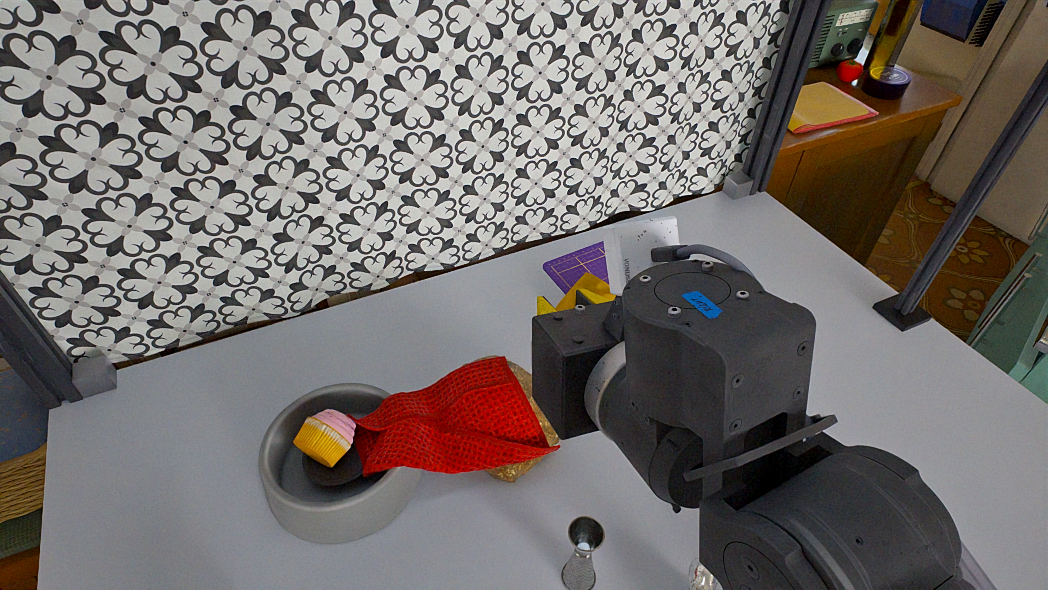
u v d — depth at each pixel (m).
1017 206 2.477
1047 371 0.971
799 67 1.094
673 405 0.269
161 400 0.880
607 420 0.332
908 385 0.925
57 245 0.782
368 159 0.893
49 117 0.695
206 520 0.758
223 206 0.841
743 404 0.245
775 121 1.147
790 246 1.147
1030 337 1.035
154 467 0.807
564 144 1.029
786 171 1.466
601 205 1.163
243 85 0.759
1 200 0.728
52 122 0.699
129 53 0.692
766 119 1.170
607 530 0.757
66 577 0.711
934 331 1.003
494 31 0.855
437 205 0.992
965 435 0.866
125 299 0.865
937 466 0.830
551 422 0.370
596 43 0.929
